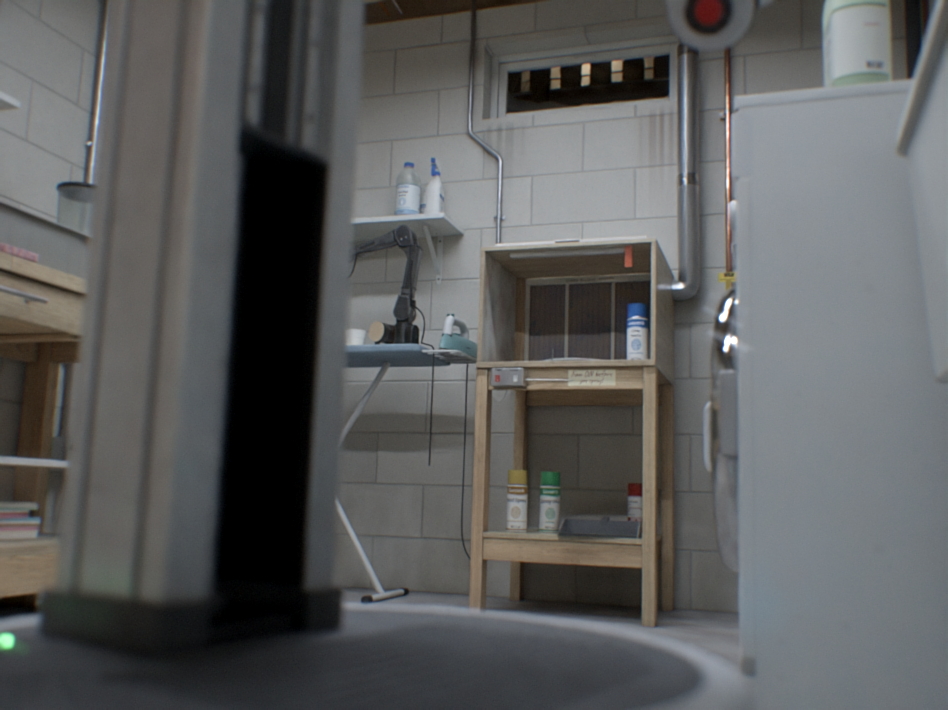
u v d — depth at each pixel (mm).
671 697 481
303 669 518
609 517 3180
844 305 1342
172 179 623
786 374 1352
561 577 3434
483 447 3029
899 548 1272
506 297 3372
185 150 614
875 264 1337
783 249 1380
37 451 2857
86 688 458
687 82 3438
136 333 614
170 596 570
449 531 3592
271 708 423
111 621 577
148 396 599
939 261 1112
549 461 3513
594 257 3172
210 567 658
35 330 2305
